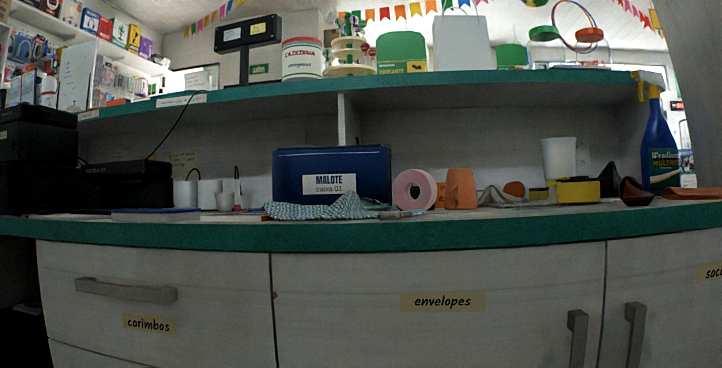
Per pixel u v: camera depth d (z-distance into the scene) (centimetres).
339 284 50.0
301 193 89.6
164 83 496.3
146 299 51.0
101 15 372.5
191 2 417.5
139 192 79.1
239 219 56.4
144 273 54.4
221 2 427.6
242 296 51.9
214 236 51.4
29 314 90.7
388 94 104.6
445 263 48.1
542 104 116.3
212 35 484.3
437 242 47.1
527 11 463.4
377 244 48.1
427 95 106.2
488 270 47.3
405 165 123.7
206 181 108.4
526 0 288.9
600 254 45.0
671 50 73.6
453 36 98.0
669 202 50.5
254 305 51.6
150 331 54.0
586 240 44.3
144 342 54.2
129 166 72.3
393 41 105.6
